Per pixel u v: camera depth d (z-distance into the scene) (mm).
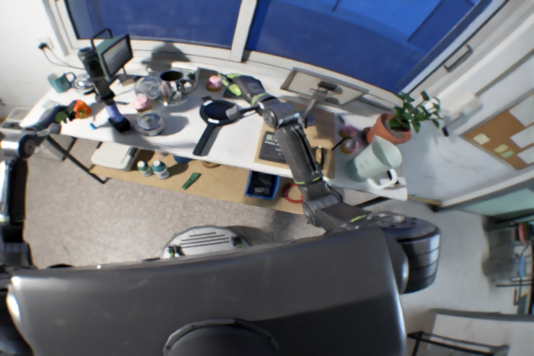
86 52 322
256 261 129
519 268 1251
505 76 440
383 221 241
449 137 886
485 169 1060
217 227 1155
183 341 81
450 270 1573
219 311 110
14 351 68
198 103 737
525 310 1494
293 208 1280
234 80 529
